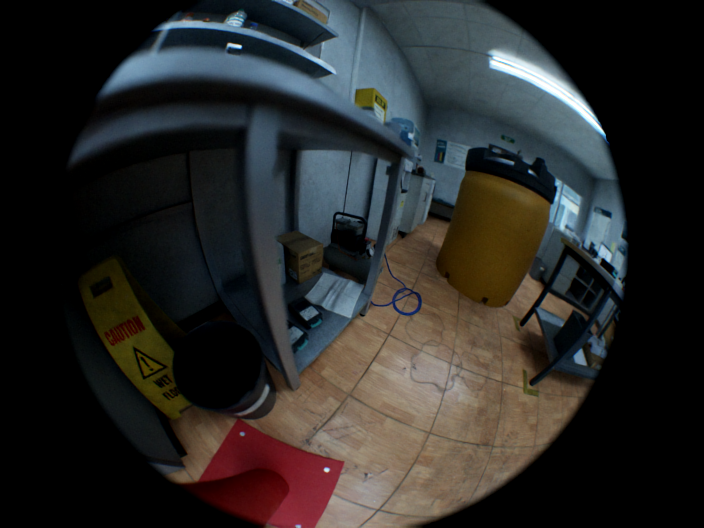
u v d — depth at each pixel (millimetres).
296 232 994
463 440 259
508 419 238
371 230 1882
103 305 119
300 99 137
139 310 230
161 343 273
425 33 640
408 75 1530
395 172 572
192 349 345
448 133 2742
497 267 912
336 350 728
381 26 682
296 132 190
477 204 986
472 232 1056
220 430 274
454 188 3154
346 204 1510
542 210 596
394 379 598
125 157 132
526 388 334
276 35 342
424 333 838
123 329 168
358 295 843
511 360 553
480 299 1051
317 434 368
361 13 451
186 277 580
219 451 186
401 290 1182
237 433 287
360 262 1092
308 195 1085
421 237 2240
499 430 213
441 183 3299
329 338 603
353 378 603
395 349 747
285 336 333
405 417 430
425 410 445
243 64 69
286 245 836
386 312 981
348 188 1441
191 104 76
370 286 823
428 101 2529
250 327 585
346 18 453
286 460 244
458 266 1200
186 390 216
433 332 841
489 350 668
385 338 809
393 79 1296
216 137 288
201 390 294
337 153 1146
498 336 748
